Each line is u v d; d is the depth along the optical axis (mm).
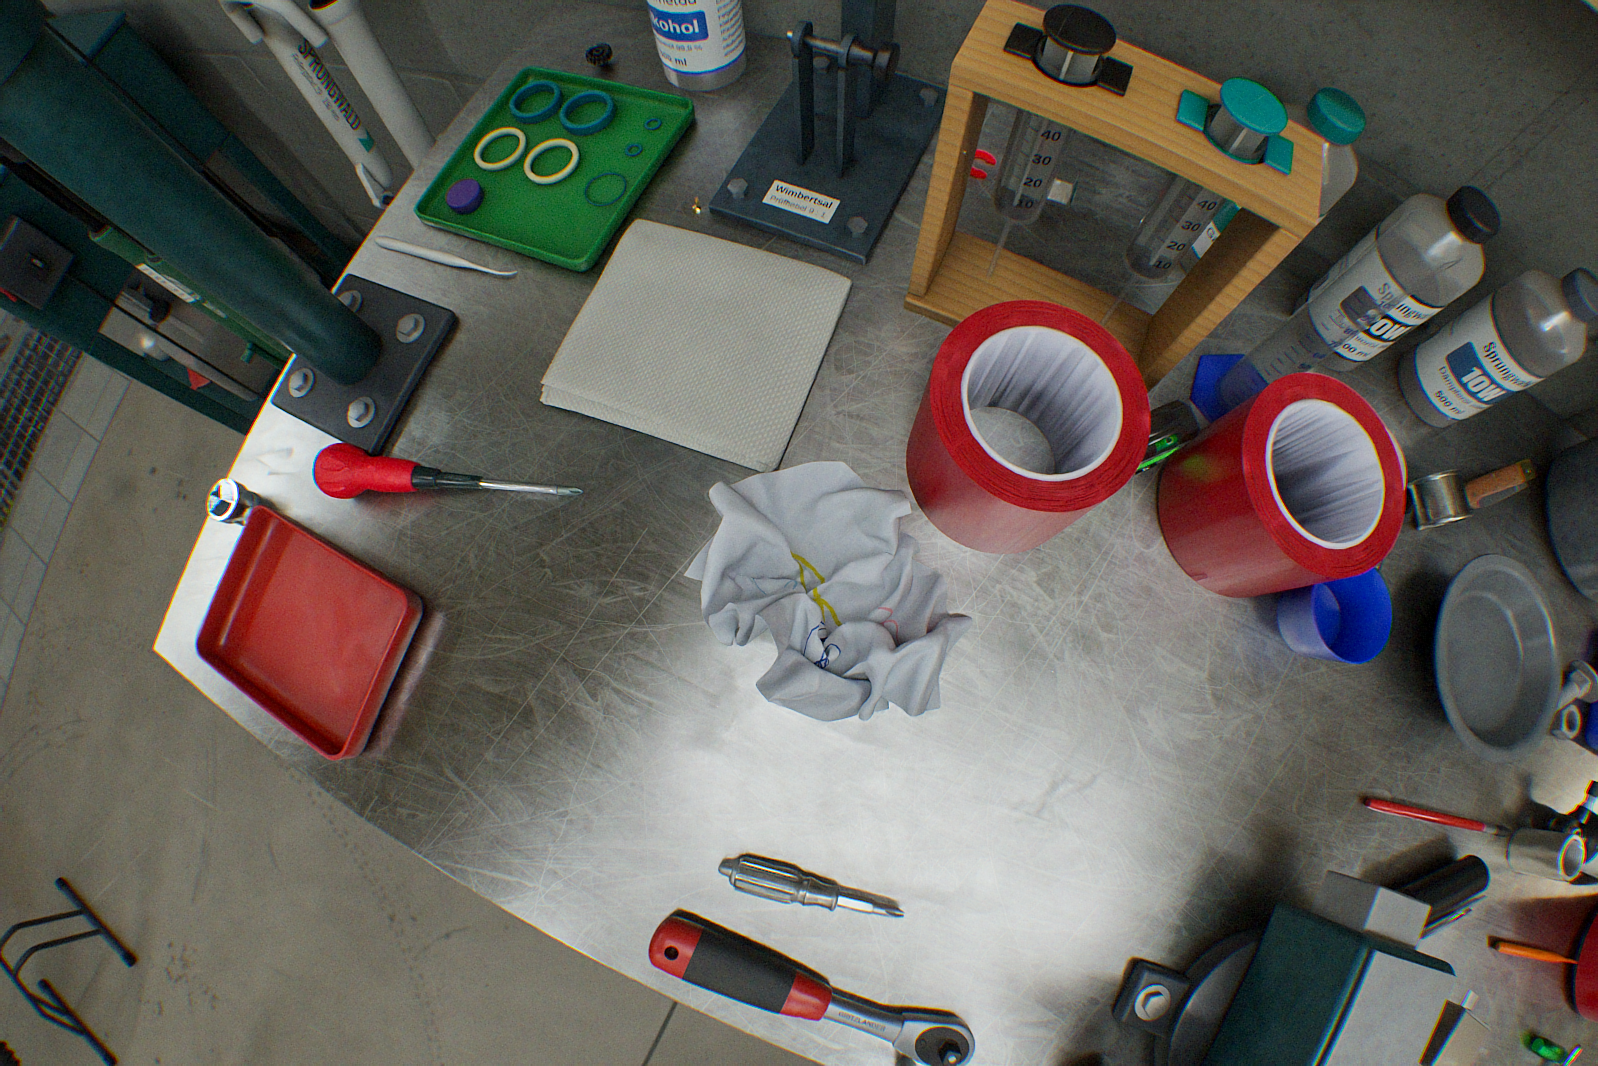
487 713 407
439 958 1198
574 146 479
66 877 1228
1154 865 375
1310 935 301
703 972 349
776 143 471
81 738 1303
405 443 445
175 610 428
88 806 1267
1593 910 336
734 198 462
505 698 408
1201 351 439
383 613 418
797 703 389
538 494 433
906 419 435
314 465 406
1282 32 316
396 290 461
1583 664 355
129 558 1395
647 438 438
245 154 953
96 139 195
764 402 433
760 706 403
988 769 391
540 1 548
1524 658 371
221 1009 1166
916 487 410
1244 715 390
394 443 445
